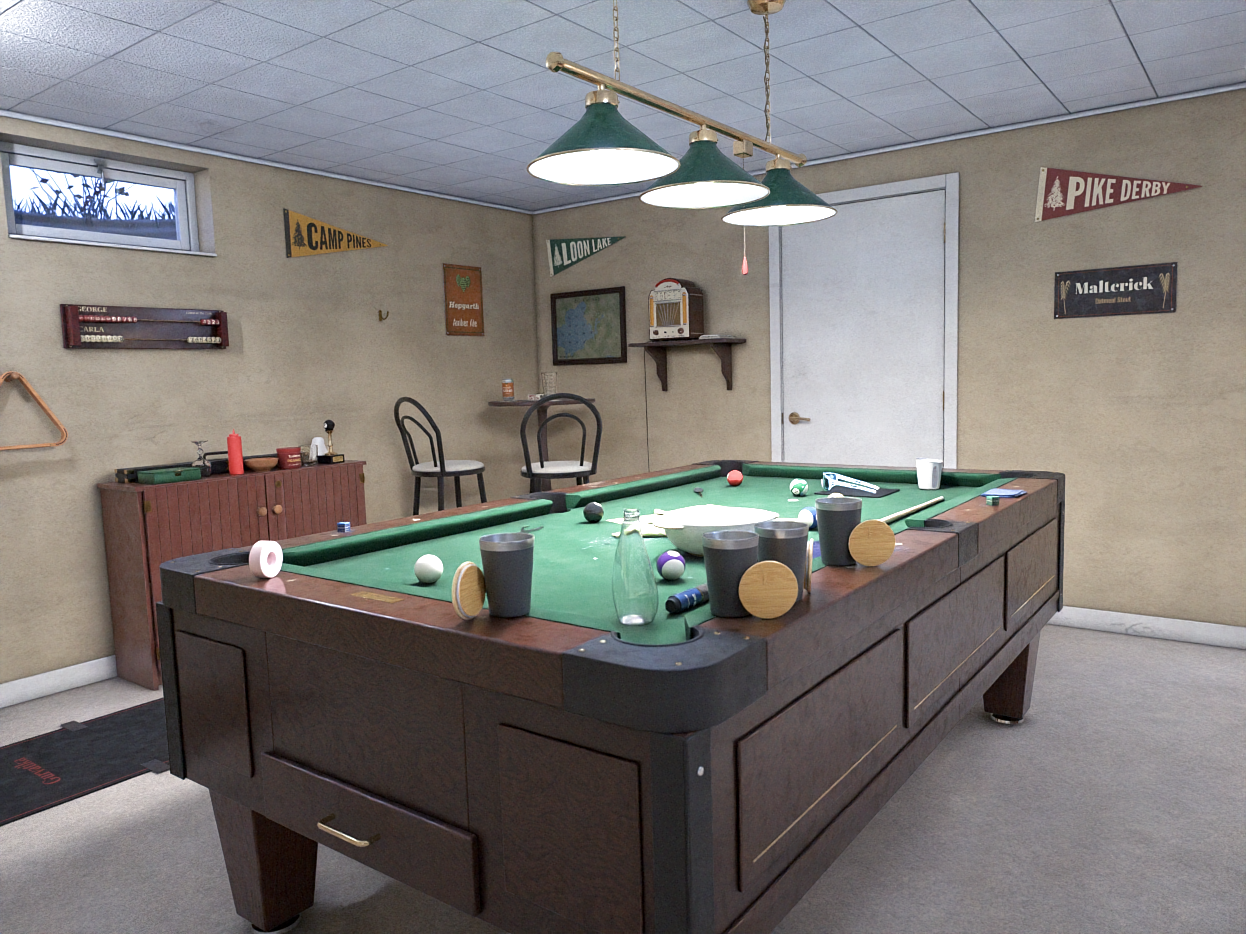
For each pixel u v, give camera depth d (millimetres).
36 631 3414
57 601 3469
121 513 3473
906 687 1709
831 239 4420
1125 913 1884
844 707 1451
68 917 1985
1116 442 3760
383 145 3904
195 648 1754
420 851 1377
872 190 4256
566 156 2006
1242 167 3412
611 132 1821
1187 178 3520
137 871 2166
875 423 4379
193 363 3867
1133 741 2731
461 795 1330
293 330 4250
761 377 4722
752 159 4370
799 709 1313
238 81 3030
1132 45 2958
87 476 3540
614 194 5112
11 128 3287
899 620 1670
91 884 2115
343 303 4470
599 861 1167
